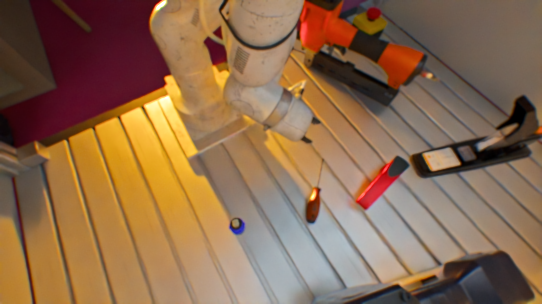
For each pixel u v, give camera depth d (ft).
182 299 1.501
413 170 1.906
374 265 1.603
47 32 6.464
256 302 1.500
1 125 4.757
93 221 1.698
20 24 5.593
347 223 1.719
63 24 6.611
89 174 1.845
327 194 1.809
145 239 1.649
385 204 1.784
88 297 1.496
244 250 1.632
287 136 1.484
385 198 1.825
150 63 6.046
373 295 0.861
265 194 1.801
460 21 2.136
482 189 1.847
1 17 4.886
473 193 1.832
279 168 1.893
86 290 1.513
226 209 1.786
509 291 0.995
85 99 5.532
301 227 1.701
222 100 1.831
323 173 1.882
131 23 6.677
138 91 5.658
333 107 2.158
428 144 2.028
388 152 1.971
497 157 1.886
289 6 0.793
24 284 1.489
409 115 2.135
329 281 1.558
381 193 1.679
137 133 2.008
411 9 2.448
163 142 1.975
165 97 2.198
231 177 1.854
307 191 1.816
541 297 1.574
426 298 0.995
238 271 1.574
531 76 1.900
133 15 6.824
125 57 6.120
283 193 1.846
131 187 1.806
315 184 1.841
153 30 1.277
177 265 1.588
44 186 1.800
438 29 2.319
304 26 1.943
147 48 6.271
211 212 1.736
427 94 2.241
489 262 1.041
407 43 2.533
